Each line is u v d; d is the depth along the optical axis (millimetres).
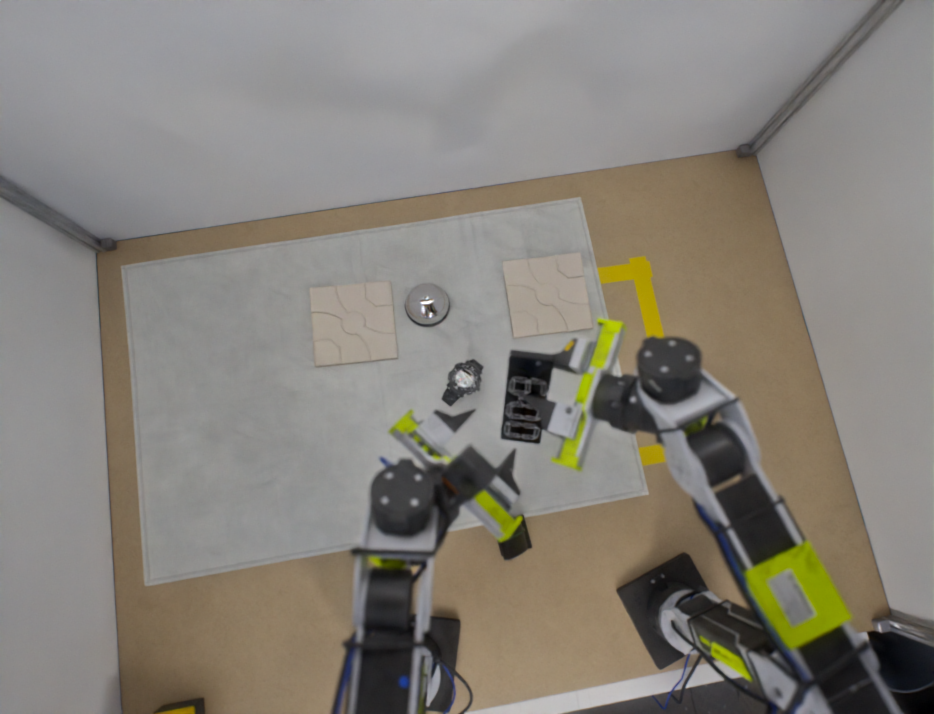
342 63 685
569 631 912
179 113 721
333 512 935
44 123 696
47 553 774
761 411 989
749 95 908
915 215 759
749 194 1067
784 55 821
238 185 907
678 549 941
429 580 485
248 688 882
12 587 706
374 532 516
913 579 871
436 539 537
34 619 732
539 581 925
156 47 614
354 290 998
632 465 964
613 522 946
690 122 958
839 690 472
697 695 1750
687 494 958
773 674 529
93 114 696
